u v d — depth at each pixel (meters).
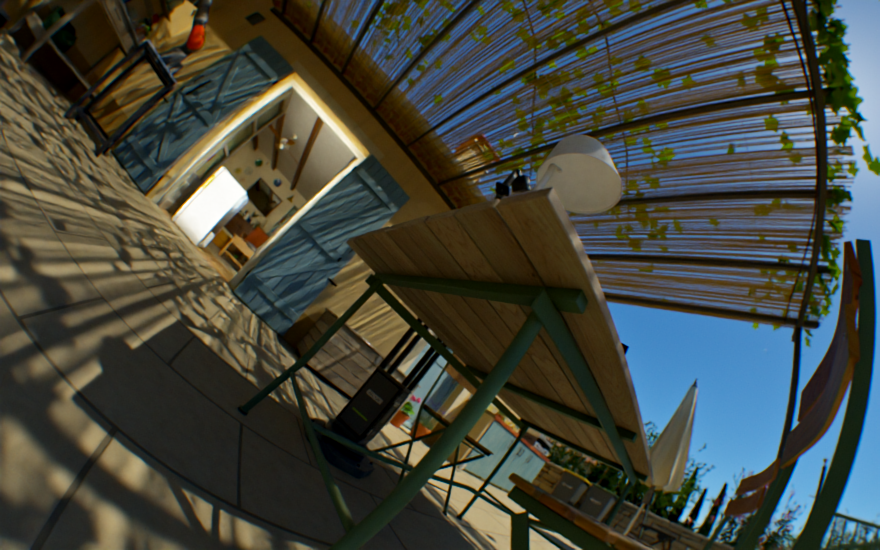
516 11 1.363
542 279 0.454
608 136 1.768
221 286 2.410
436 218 0.537
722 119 0.939
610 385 0.550
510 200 0.379
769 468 0.365
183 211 2.619
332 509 0.721
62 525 0.099
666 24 0.809
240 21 2.287
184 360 0.802
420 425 3.411
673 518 16.831
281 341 2.728
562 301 0.414
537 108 1.940
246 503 0.475
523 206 0.360
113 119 1.763
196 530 0.299
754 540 0.146
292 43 2.655
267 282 2.773
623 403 0.566
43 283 0.327
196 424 0.584
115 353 0.477
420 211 3.617
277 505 0.554
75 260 0.512
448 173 3.417
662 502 4.121
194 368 0.825
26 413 0.148
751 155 0.905
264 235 6.044
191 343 0.960
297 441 1.023
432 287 0.758
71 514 0.123
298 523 0.543
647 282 2.397
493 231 0.447
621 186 0.506
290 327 2.957
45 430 0.168
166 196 2.414
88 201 0.803
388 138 3.354
